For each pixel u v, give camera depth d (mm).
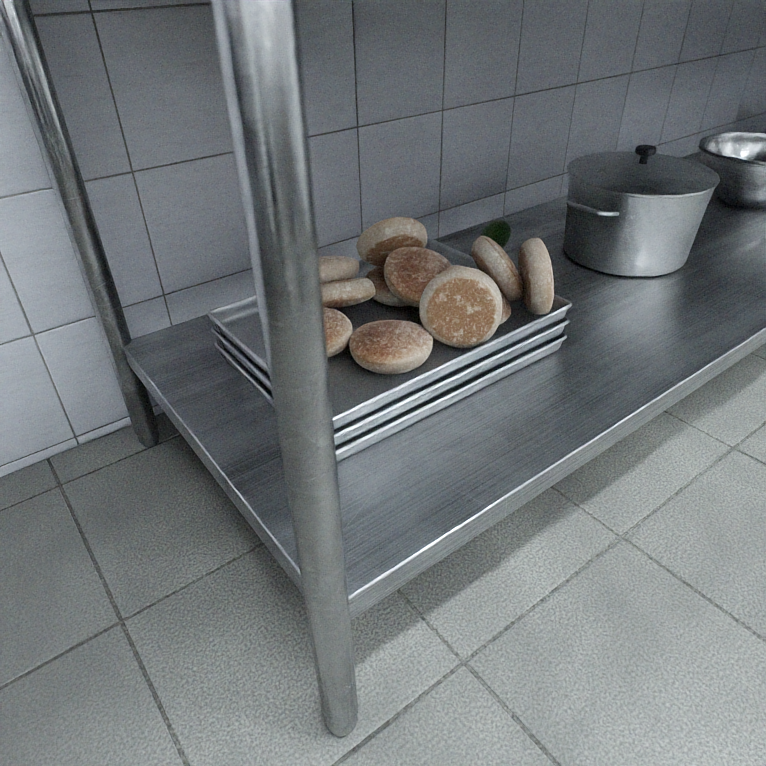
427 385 772
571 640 731
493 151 1311
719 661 706
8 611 777
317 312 355
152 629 753
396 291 832
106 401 1030
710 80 1690
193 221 979
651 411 790
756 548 835
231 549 851
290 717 664
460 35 1125
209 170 957
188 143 919
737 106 1841
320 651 546
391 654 720
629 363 850
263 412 776
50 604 784
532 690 683
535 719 657
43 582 812
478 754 630
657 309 972
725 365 883
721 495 916
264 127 287
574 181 1051
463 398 792
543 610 764
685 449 999
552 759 626
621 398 786
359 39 1009
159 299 1004
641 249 1026
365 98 1065
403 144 1159
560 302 854
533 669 702
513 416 760
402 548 597
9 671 712
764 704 666
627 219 1001
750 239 1190
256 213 313
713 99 1743
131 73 831
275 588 797
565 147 1448
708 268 1089
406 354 732
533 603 773
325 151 1065
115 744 644
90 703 680
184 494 938
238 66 273
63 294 909
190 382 833
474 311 757
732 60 1711
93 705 678
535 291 787
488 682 691
